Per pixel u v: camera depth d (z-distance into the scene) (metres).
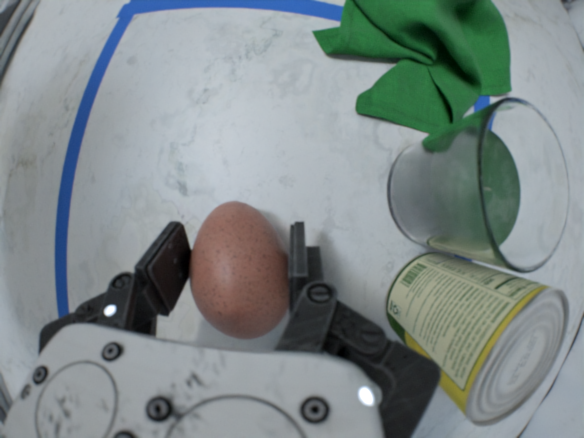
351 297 0.160
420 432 0.171
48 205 0.151
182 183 0.154
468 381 0.064
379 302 0.161
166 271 0.095
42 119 0.146
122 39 0.145
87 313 0.065
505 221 0.105
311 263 0.097
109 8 0.141
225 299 0.098
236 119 0.152
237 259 0.102
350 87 0.153
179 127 0.151
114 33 0.144
